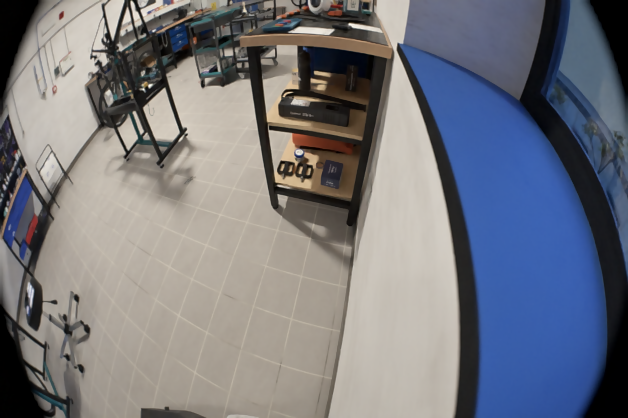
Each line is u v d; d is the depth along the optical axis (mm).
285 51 3248
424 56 393
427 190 248
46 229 988
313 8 894
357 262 871
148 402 573
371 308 447
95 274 913
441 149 185
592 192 111
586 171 131
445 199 167
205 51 2095
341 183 1207
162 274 1018
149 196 1358
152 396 602
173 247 1127
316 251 1160
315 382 778
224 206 1320
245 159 1578
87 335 635
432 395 122
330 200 1161
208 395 690
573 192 167
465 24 336
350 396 408
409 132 360
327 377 792
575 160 169
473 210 137
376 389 262
